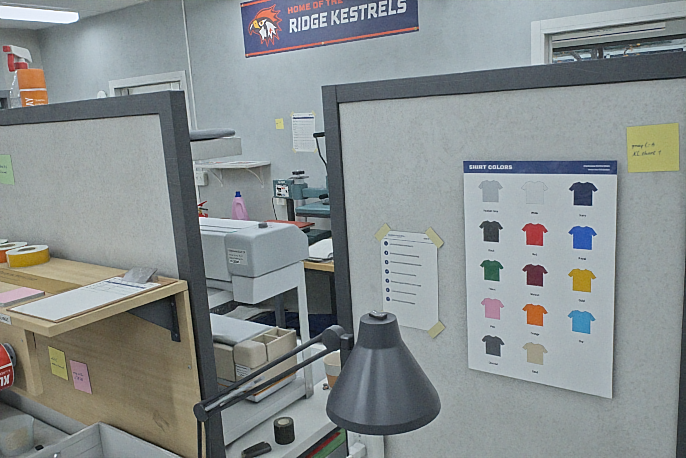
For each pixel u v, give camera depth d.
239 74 4.643
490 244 1.168
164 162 1.158
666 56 0.938
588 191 1.041
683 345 1.003
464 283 1.232
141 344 1.287
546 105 1.067
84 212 1.361
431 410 0.764
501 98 1.112
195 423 1.226
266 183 4.700
